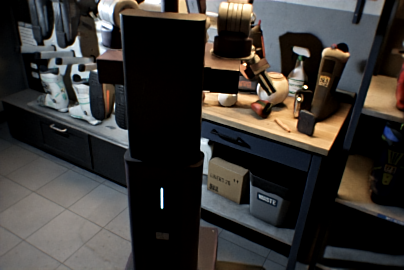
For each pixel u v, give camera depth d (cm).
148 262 136.0
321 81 154.0
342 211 211.9
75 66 253.4
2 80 299.3
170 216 123.2
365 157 187.5
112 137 223.6
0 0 279.1
